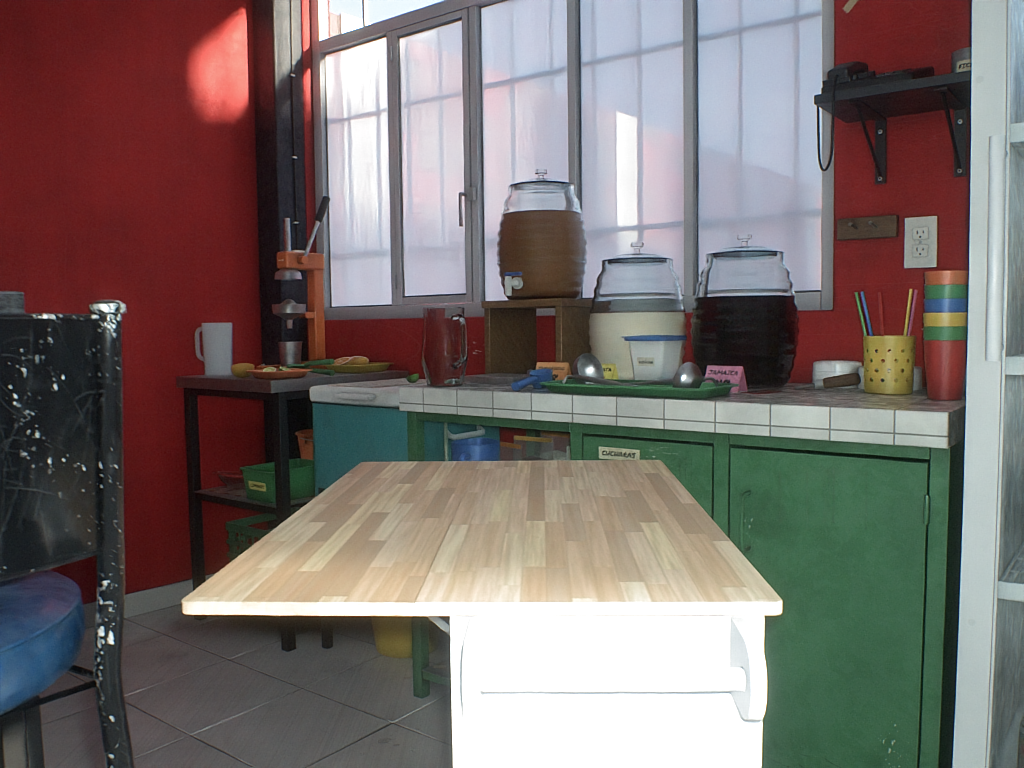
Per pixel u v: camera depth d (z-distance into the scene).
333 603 0.833
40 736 1.136
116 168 2.820
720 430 1.668
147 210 2.905
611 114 2.507
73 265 2.731
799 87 2.172
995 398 1.353
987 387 1.359
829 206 2.124
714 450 1.707
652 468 1.577
